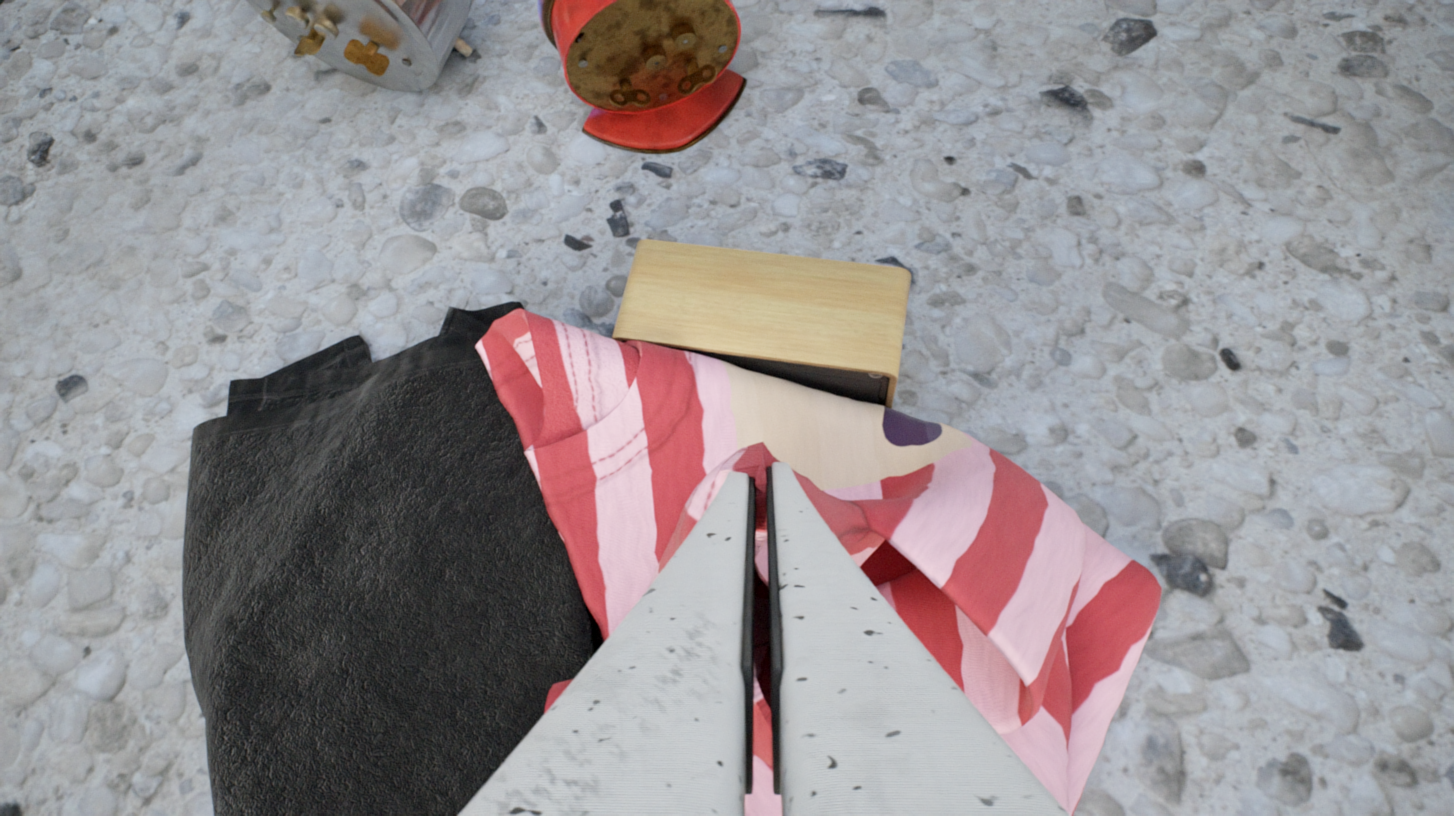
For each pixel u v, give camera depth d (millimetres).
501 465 312
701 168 393
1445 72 369
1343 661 286
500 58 433
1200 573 302
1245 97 375
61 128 448
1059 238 359
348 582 299
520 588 293
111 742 321
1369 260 340
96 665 333
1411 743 275
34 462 372
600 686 98
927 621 268
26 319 402
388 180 410
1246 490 311
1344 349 327
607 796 79
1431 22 380
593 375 285
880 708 93
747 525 149
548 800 79
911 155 383
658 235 381
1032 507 261
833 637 108
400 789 273
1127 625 283
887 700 94
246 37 459
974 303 352
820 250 369
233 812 271
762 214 379
